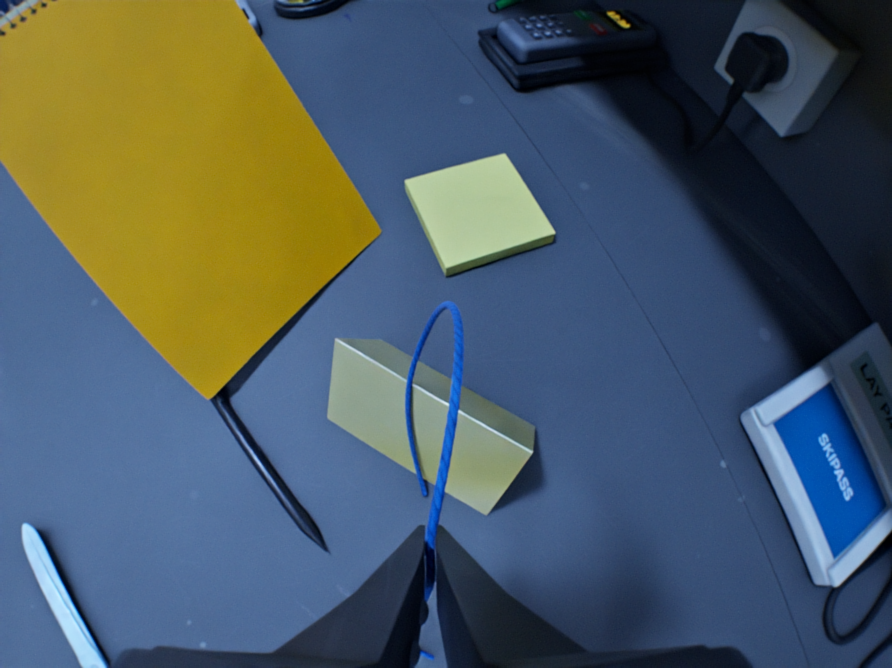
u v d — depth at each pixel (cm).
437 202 29.8
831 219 29.0
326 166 26.8
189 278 22.7
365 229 29.2
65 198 18.0
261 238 25.0
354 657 5.9
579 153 33.4
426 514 22.8
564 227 30.4
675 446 24.2
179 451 23.8
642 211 31.1
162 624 19.7
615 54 36.4
